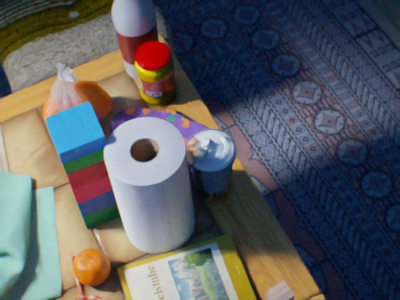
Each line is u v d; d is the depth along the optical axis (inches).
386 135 83.18
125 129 47.11
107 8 73.32
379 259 75.05
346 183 80.12
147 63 55.57
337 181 80.32
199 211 54.05
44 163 56.91
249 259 51.79
